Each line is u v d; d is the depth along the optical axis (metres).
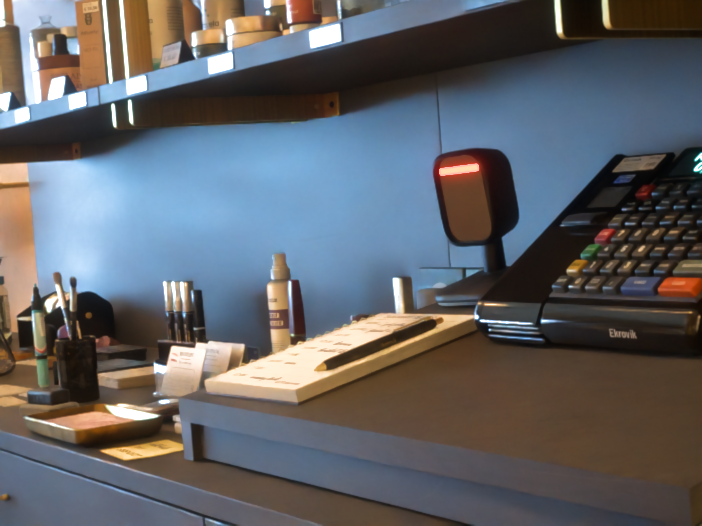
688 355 0.969
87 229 2.401
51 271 2.561
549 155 1.392
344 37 1.179
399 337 1.161
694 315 0.941
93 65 1.694
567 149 1.370
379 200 1.650
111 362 1.929
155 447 1.289
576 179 1.363
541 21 1.124
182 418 1.214
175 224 2.113
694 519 0.720
